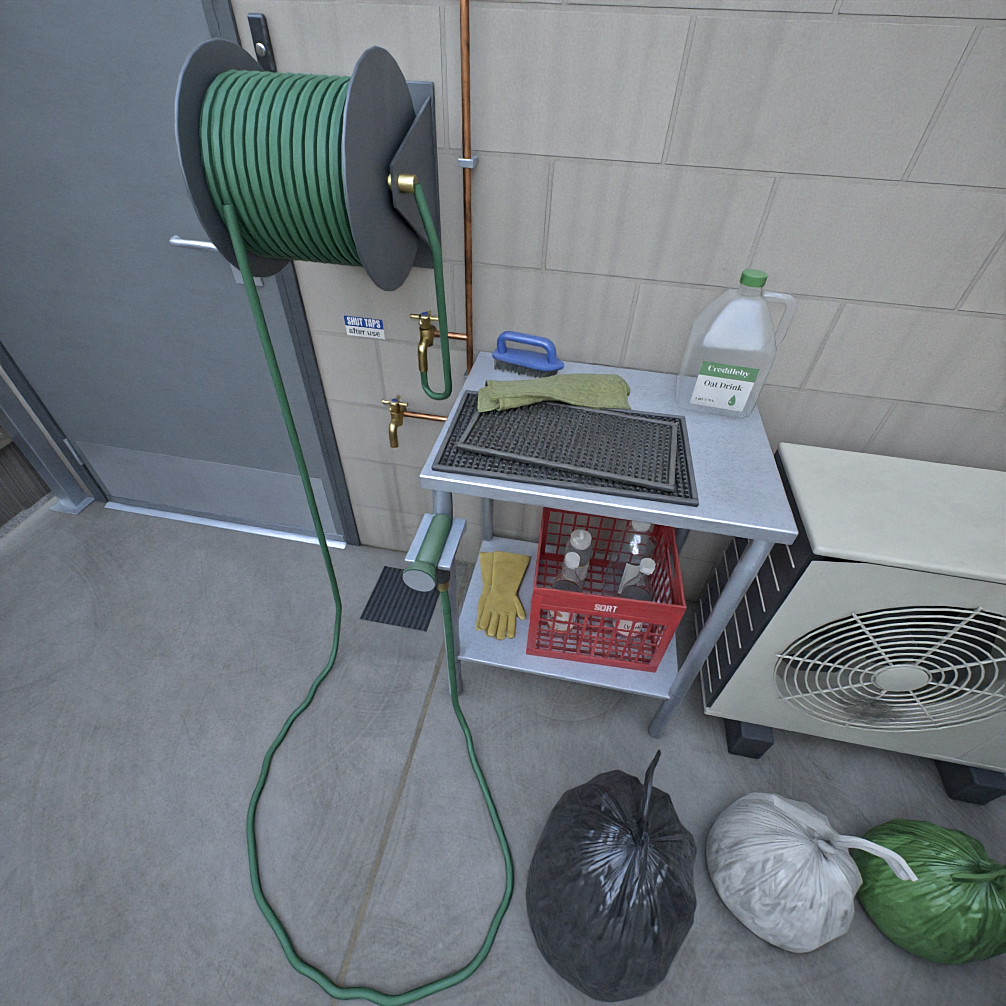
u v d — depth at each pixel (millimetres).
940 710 1154
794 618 996
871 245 940
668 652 1317
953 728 1139
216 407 1522
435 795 1248
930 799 1276
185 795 1231
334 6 859
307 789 1249
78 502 1931
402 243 927
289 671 1473
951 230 902
